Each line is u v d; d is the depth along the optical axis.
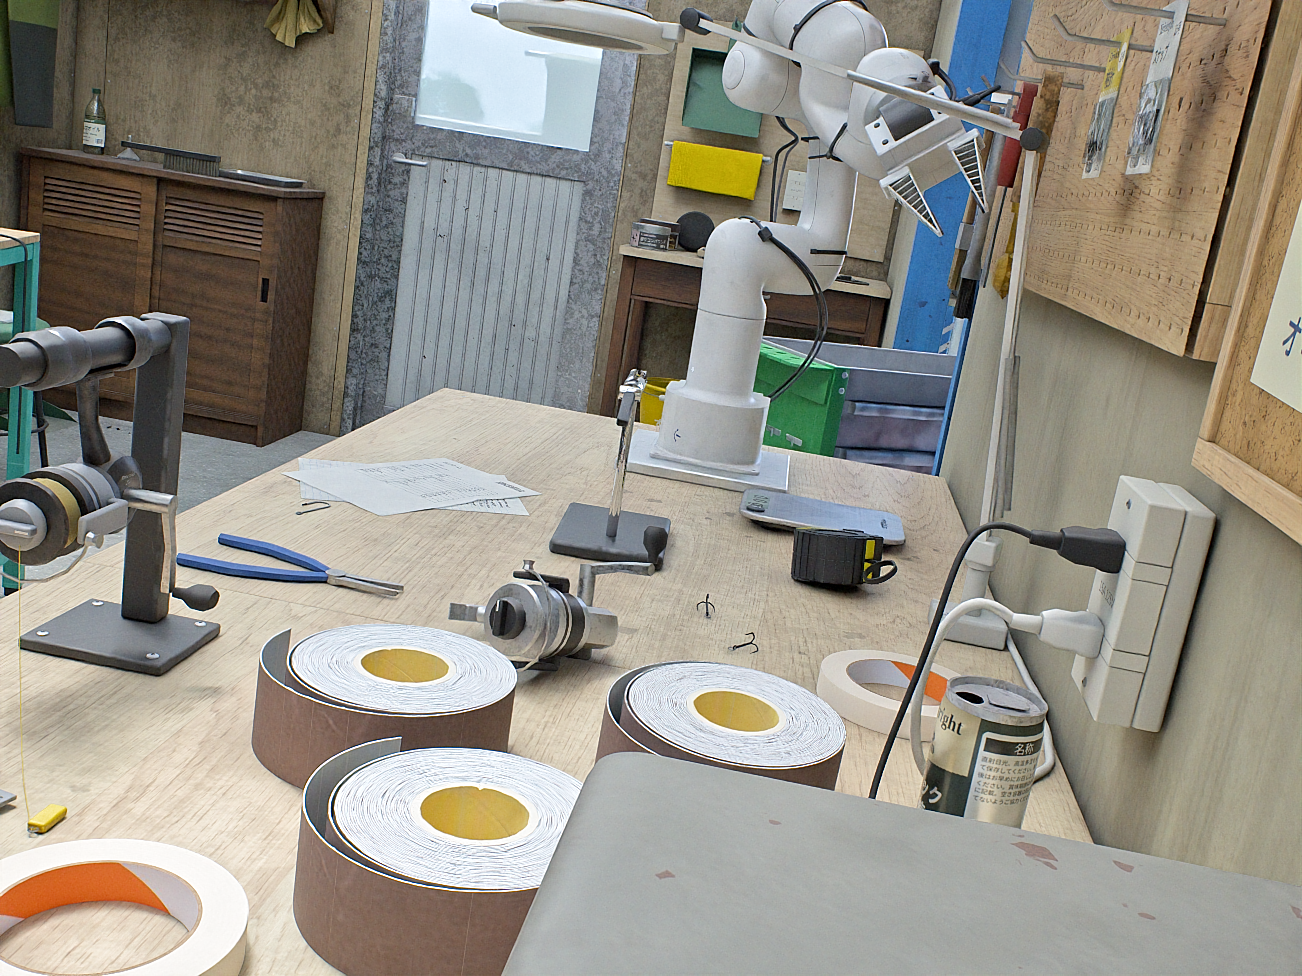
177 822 0.615
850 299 3.836
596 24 1.076
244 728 0.718
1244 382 0.614
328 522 1.112
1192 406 0.734
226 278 4.213
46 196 4.314
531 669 0.836
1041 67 1.411
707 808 0.194
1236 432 0.612
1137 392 0.858
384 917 0.511
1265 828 0.532
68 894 0.539
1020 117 1.263
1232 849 0.562
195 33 4.363
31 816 0.600
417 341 4.559
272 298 4.175
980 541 1.053
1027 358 1.304
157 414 0.787
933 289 3.202
